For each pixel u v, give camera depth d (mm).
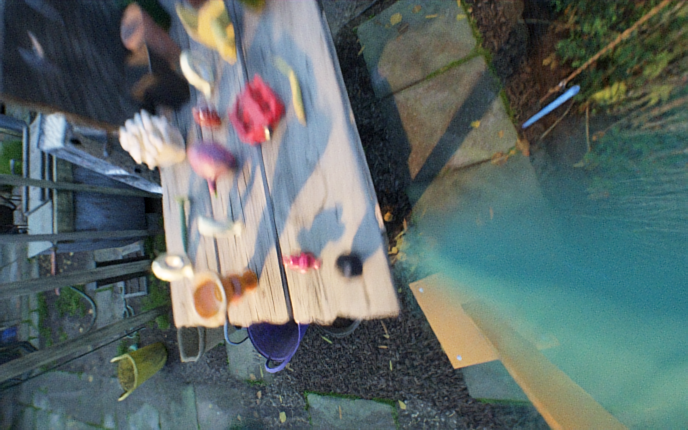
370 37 1119
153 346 1635
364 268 253
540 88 798
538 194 802
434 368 910
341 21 1199
